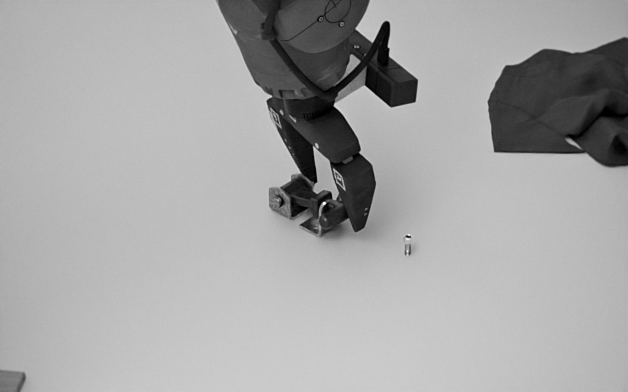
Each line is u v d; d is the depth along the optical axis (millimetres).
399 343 1400
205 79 1789
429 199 1589
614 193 1598
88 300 1450
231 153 1660
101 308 1441
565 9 1933
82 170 1632
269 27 1290
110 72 1802
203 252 1513
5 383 1341
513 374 1365
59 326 1419
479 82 1785
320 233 1527
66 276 1481
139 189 1603
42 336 1407
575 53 1814
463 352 1390
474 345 1398
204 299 1452
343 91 1465
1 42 1861
